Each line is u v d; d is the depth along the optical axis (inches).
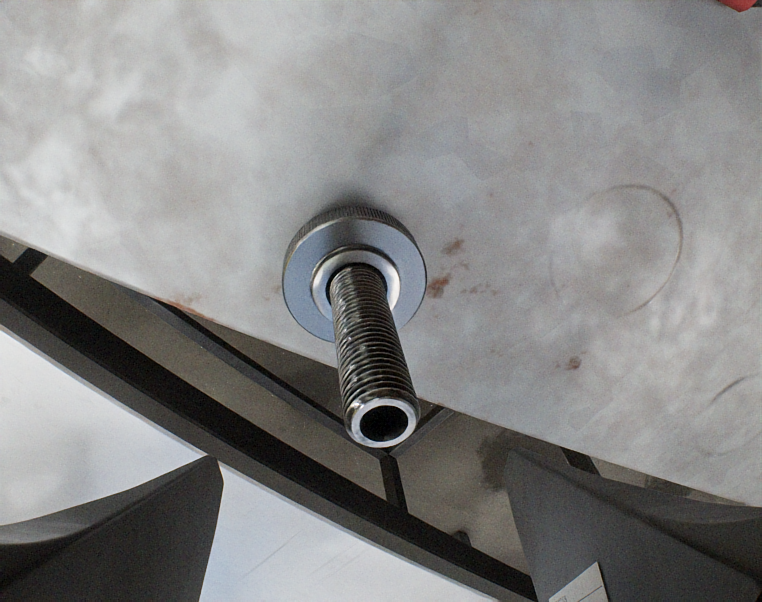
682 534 2.45
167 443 9.00
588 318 9.29
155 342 48.37
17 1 6.00
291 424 54.40
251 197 7.62
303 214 7.83
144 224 7.58
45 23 6.19
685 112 7.81
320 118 7.26
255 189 7.58
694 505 2.86
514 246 8.48
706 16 7.16
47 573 2.28
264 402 52.78
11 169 6.94
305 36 6.75
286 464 10.85
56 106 6.68
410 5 6.73
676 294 9.33
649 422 10.72
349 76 7.05
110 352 9.33
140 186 7.33
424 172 7.78
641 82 7.53
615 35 7.18
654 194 8.38
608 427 10.60
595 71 7.39
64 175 7.10
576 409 10.23
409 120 7.42
